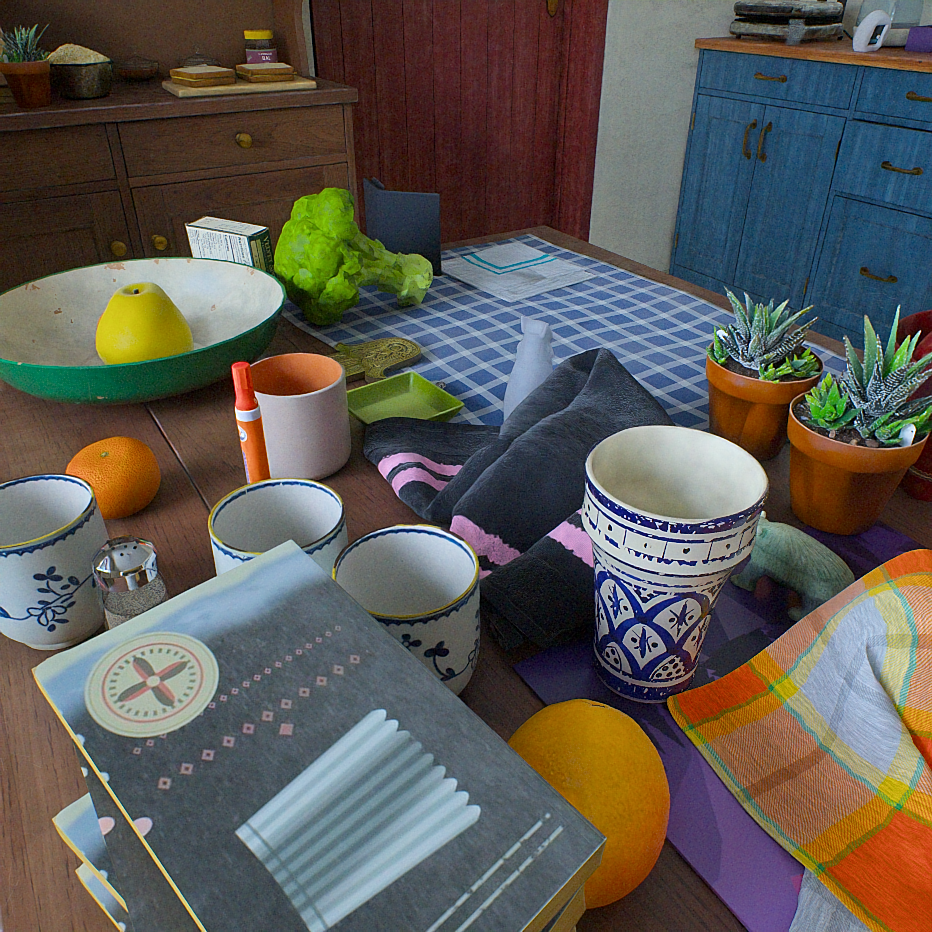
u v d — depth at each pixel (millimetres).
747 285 2880
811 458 549
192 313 886
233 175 1775
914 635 382
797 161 2578
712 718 434
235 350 714
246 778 266
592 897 322
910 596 396
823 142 2481
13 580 437
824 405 563
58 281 849
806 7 2500
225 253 937
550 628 467
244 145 1723
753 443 651
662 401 755
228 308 883
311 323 914
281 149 1802
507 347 860
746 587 523
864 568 543
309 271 845
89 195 1641
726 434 660
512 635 469
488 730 292
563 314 941
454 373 805
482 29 2525
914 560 421
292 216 871
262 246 922
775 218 2706
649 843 321
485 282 1021
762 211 2742
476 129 2671
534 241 1184
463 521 512
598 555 409
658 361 829
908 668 381
